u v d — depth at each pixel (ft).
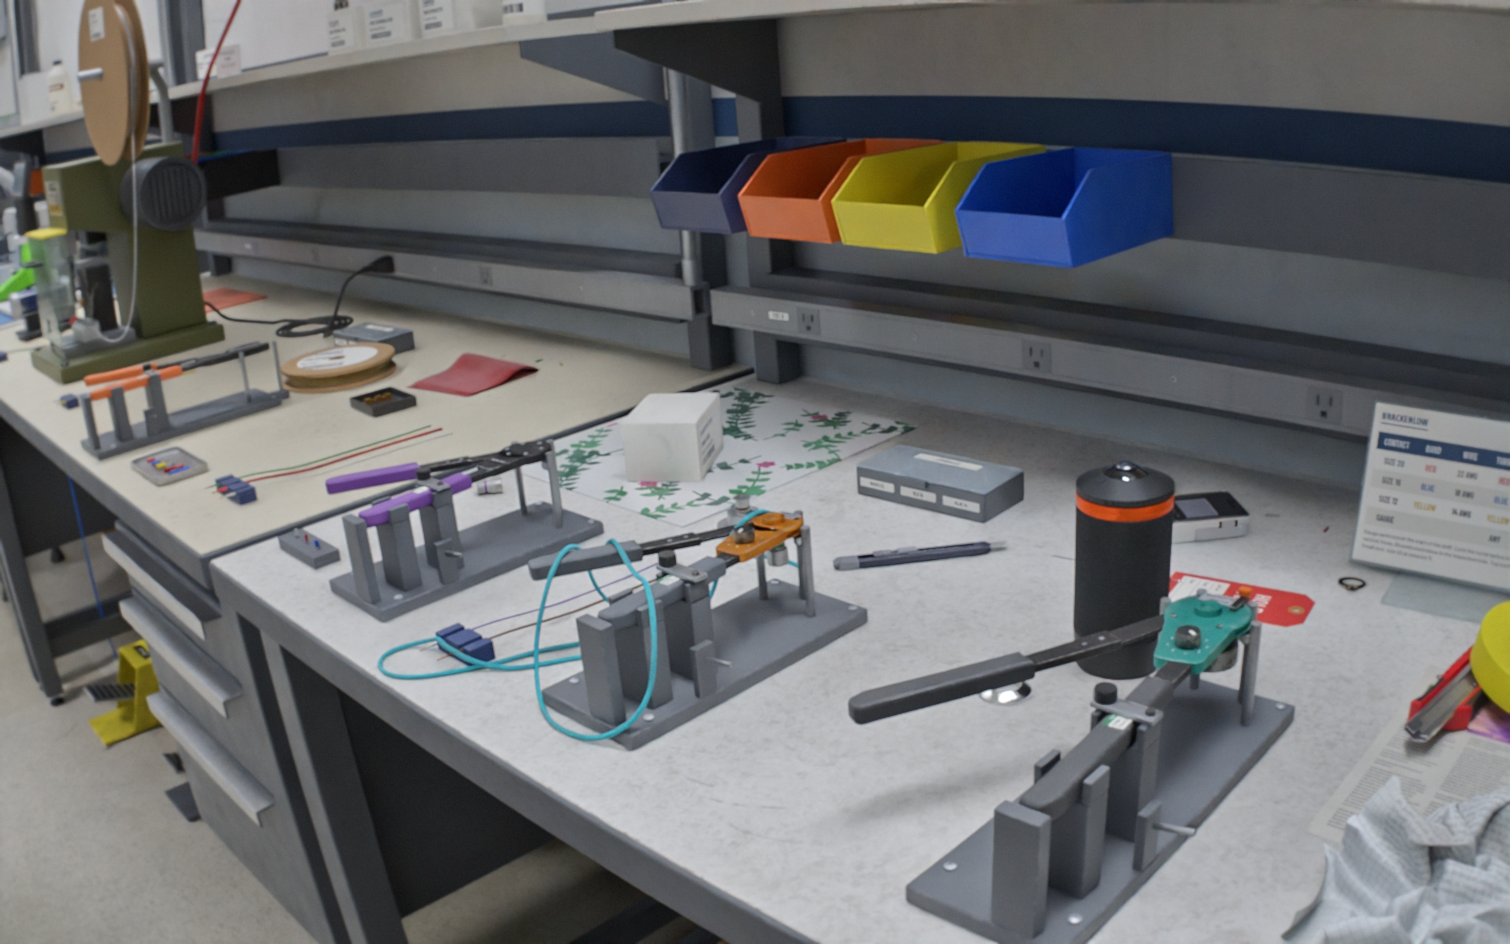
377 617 3.203
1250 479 3.732
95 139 6.033
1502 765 2.144
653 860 2.214
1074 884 1.928
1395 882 1.821
